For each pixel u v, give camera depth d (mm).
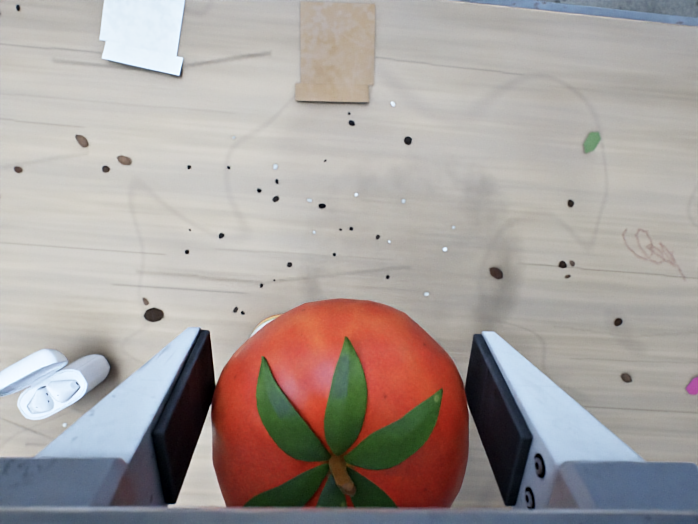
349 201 323
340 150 318
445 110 318
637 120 326
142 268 322
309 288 330
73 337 326
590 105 323
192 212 318
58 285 321
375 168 321
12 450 335
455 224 329
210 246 322
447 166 323
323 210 323
